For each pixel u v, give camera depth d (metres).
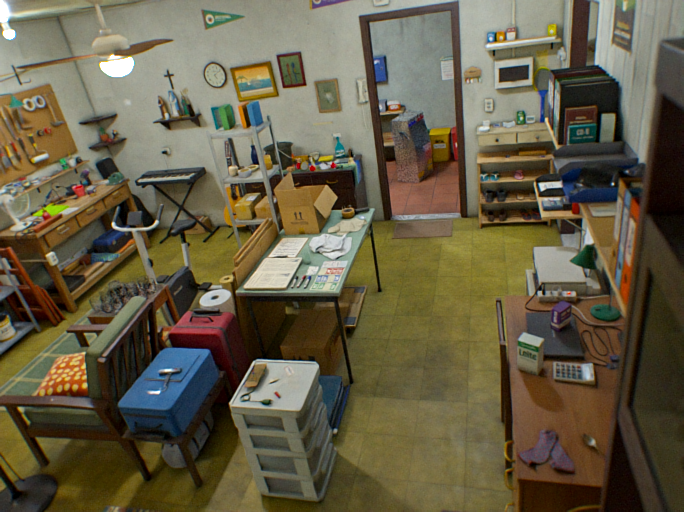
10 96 4.817
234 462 3.004
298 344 3.421
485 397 3.158
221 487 2.861
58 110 5.357
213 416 3.369
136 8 5.164
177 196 6.202
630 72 2.418
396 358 3.607
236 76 5.259
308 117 5.315
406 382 3.379
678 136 0.894
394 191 6.435
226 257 5.475
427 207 5.843
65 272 5.266
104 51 2.681
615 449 1.281
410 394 3.277
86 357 2.778
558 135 2.785
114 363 2.912
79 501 2.923
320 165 5.190
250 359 3.593
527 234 4.922
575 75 2.878
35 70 5.118
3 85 4.773
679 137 0.894
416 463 2.808
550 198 3.253
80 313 4.870
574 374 2.196
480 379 3.301
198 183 6.038
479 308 3.982
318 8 4.763
